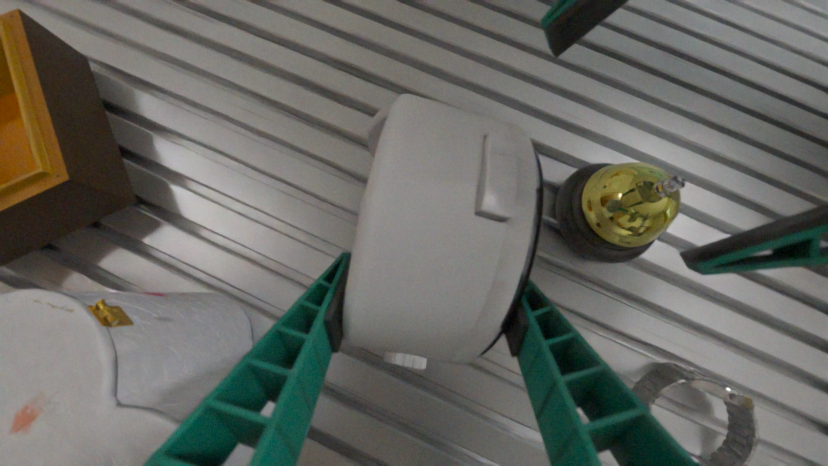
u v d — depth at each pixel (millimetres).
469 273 67
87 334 105
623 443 57
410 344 80
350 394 206
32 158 215
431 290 68
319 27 259
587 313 209
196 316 158
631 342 218
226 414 51
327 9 254
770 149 244
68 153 179
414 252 65
